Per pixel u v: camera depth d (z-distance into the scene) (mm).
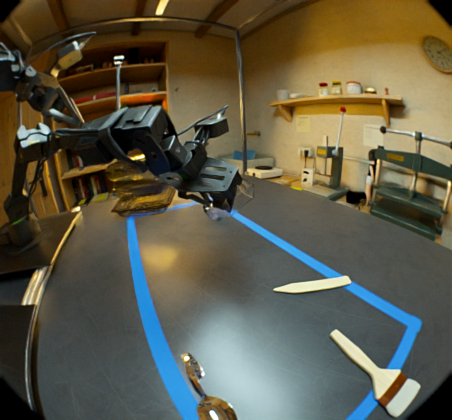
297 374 127
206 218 553
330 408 64
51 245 324
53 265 296
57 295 217
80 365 107
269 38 1235
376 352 111
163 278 309
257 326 208
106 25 796
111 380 106
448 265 160
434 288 142
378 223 425
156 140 191
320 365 130
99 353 140
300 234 430
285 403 91
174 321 219
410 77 427
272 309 234
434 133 428
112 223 537
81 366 106
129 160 195
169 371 140
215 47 1523
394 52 428
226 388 121
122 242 427
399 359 76
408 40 276
